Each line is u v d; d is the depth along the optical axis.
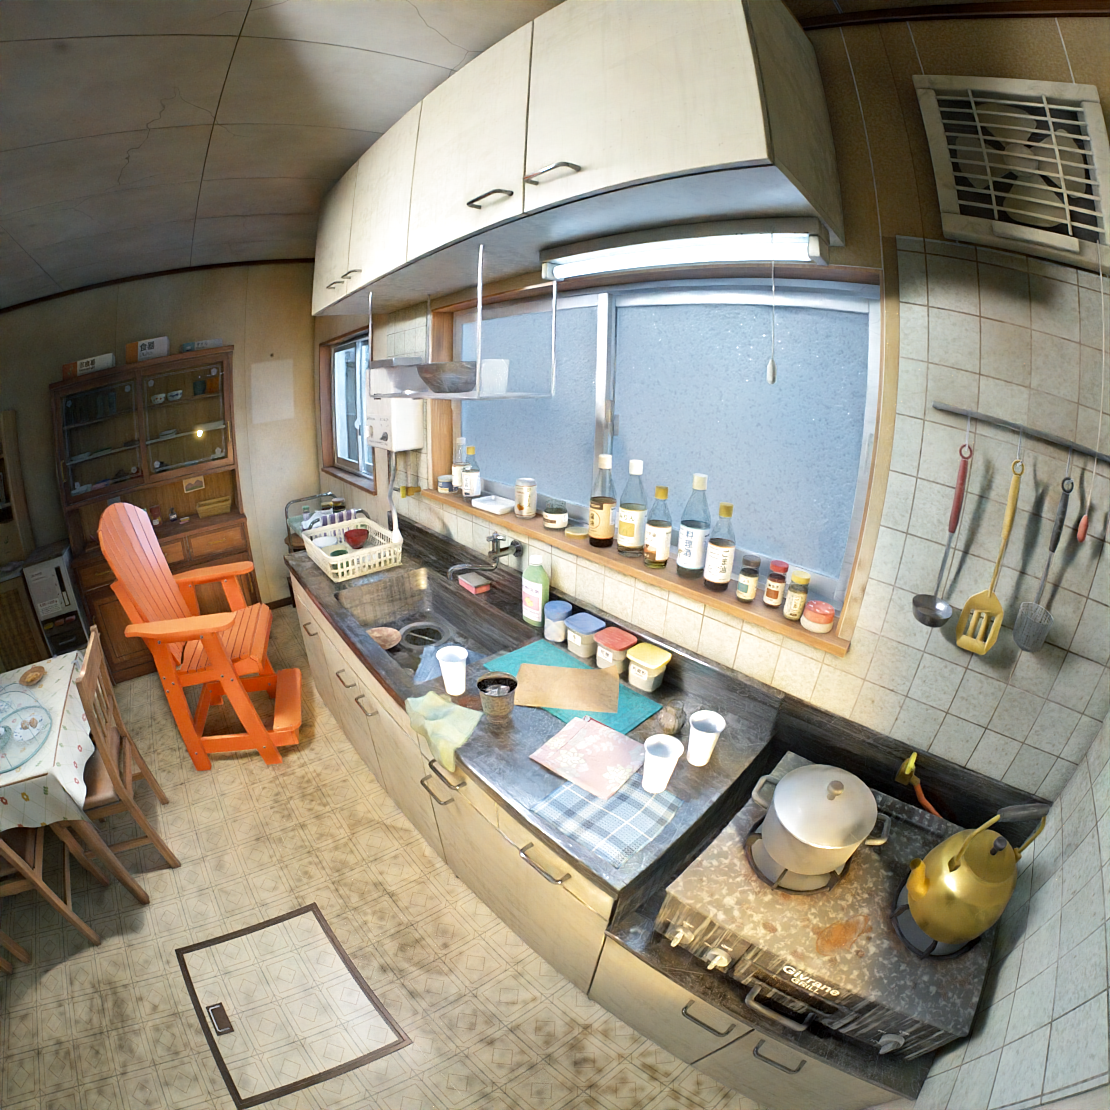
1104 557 0.375
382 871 1.312
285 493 2.909
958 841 0.421
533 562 1.346
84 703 0.814
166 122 0.568
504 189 0.686
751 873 0.602
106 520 1.261
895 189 0.495
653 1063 0.682
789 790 0.614
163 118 0.543
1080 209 0.224
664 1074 0.643
